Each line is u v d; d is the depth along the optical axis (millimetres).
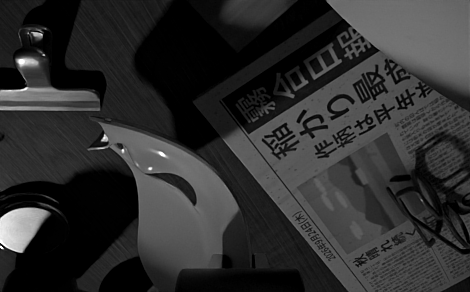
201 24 320
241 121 364
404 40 67
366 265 502
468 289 583
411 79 375
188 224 325
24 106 324
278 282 169
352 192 434
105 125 246
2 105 320
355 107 379
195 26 320
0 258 400
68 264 420
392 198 430
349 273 503
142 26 312
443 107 398
